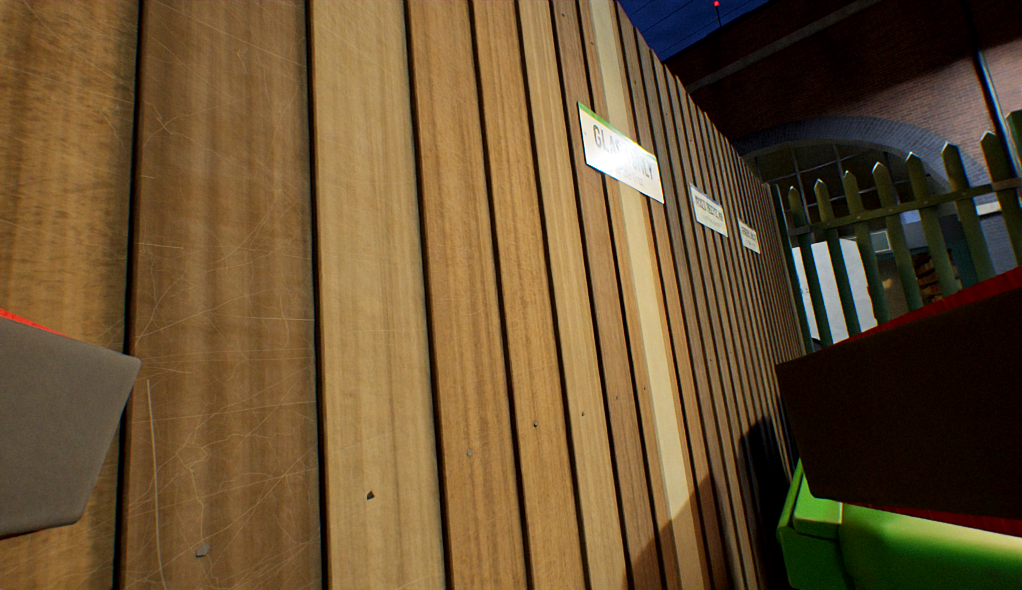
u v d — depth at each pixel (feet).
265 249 0.940
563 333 1.775
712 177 4.671
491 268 1.532
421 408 1.186
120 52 0.811
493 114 1.684
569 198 2.076
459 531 1.183
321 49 1.128
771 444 4.462
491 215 1.581
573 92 2.307
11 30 0.695
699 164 4.349
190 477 0.759
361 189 1.152
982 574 1.091
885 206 7.706
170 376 0.762
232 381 0.841
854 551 1.298
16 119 0.682
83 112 0.751
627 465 2.001
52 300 0.678
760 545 3.512
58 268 0.690
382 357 1.110
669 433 2.429
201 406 0.792
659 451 2.298
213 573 0.762
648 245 2.777
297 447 0.920
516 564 1.353
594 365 1.966
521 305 1.600
